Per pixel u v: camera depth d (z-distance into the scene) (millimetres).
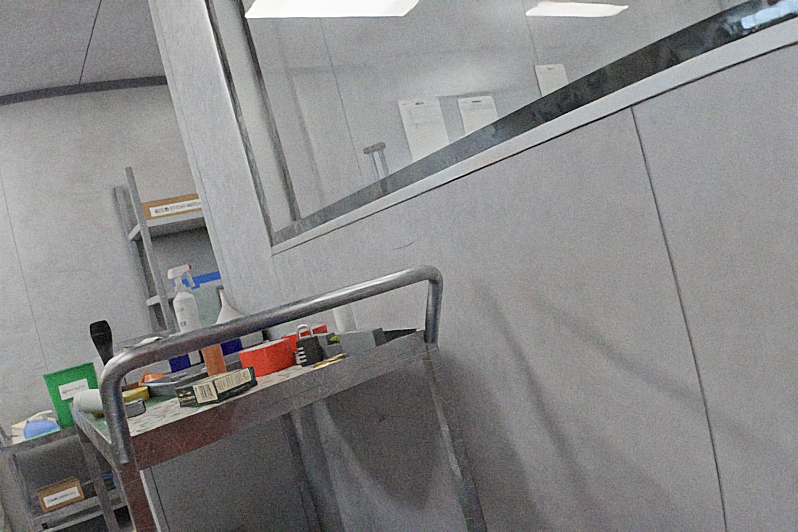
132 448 746
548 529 994
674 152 671
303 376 890
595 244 787
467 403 1098
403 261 1162
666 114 668
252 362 1168
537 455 975
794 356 605
